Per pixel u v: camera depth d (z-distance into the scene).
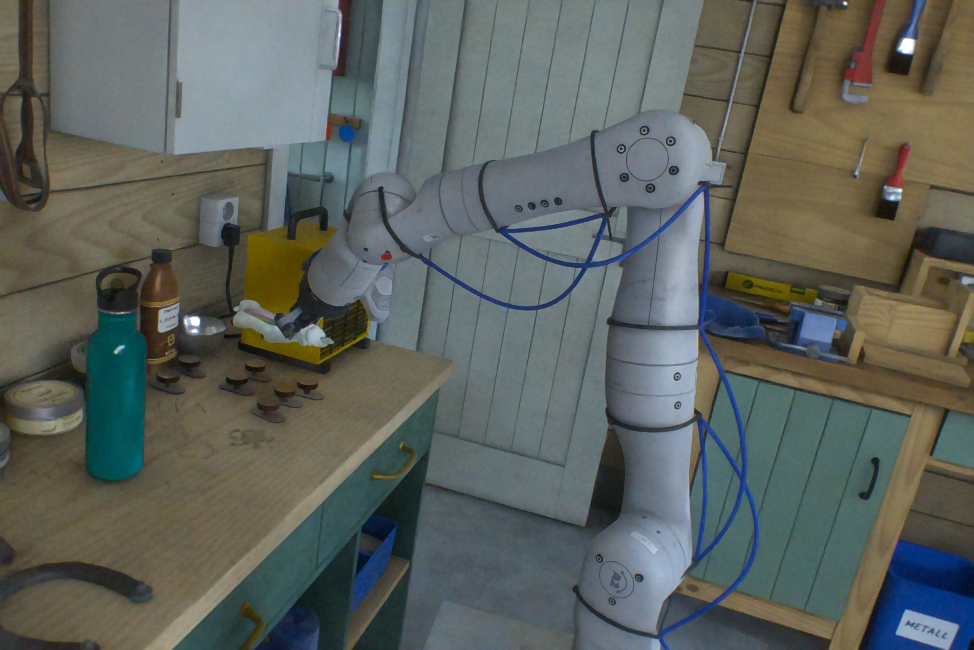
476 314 2.660
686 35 2.262
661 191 0.726
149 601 0.862
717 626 2.360
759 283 2.531
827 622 2.179
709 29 2.414
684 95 2.482
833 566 2.113
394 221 0.845
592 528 2.767
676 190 0.724
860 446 2.014
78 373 1.249
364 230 0.857
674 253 0.795
